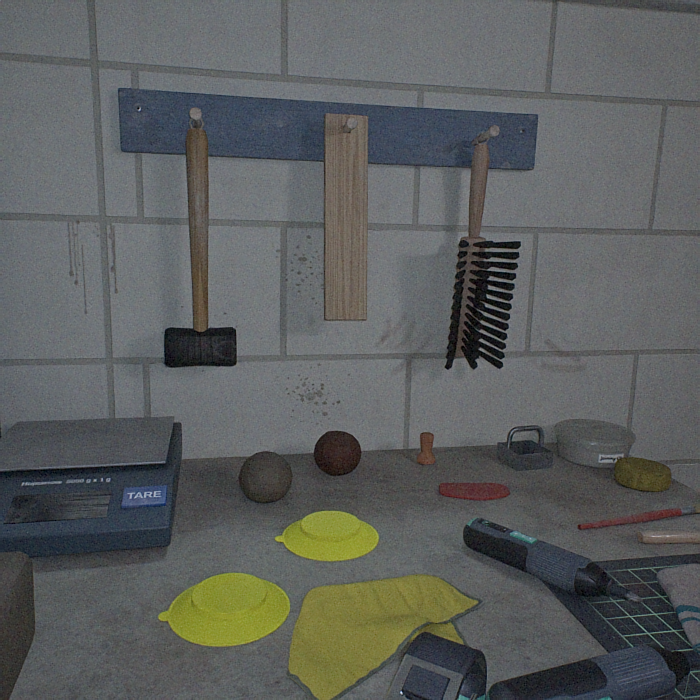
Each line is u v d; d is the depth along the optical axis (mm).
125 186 914
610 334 1107
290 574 673
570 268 1070
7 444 827
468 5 961
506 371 1082
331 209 909
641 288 1102
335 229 912
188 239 943
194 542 736
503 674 532
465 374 1068
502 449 1014
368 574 677
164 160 918
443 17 957
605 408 1132
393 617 590
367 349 1027
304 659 531
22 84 867
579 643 575
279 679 519
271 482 819
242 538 747
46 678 517
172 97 888
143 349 960
